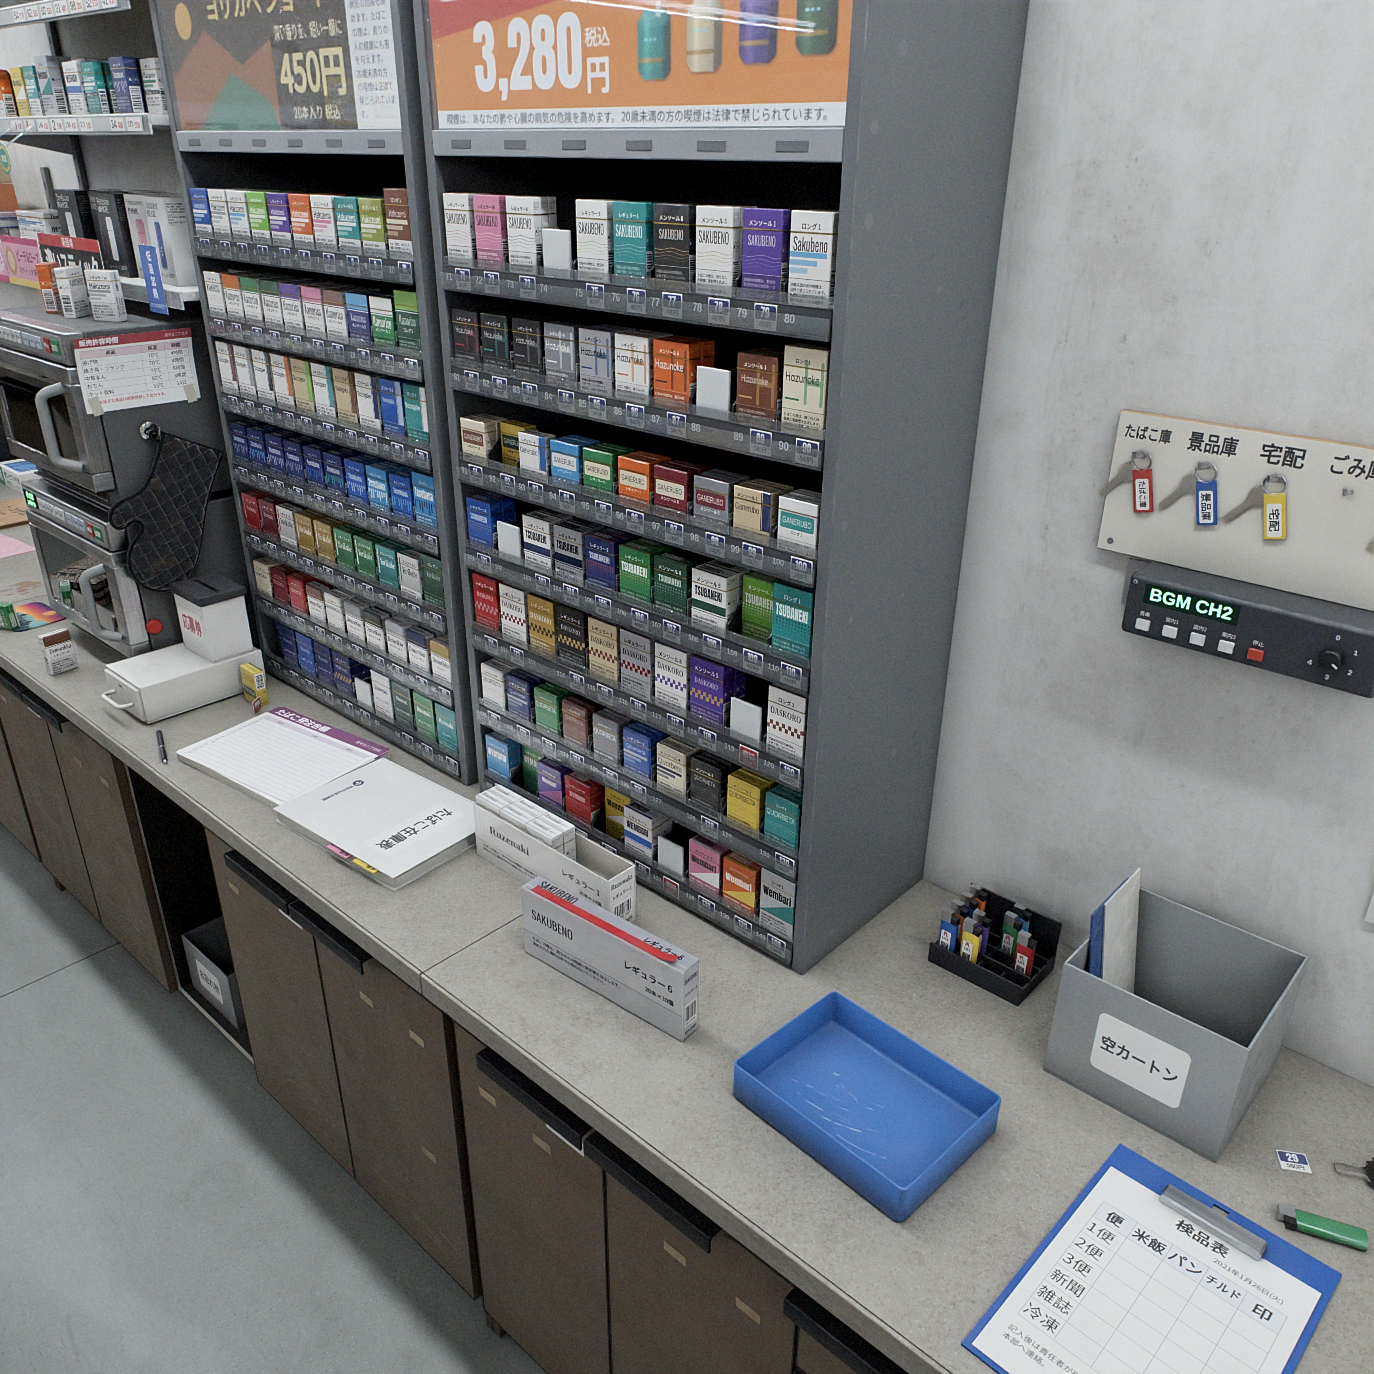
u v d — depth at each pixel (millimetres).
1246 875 1325
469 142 1389
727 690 1409
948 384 1289
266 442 1994
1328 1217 1140
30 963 2654
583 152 1269
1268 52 1052
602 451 1416
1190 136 1118
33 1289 1898
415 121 1462
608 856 1563
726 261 1187
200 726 2080
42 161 2941
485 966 1477
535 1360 1705
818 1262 1088
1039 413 1316
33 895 2894
